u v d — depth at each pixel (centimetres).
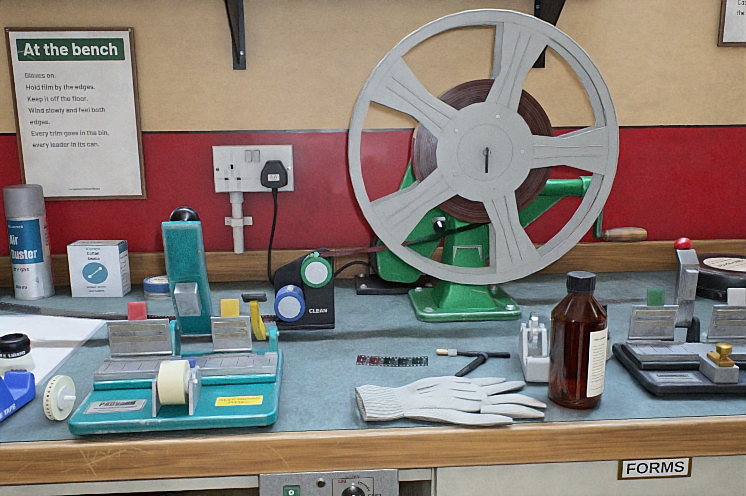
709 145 135.1
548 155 96.1
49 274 123.6
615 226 137.4
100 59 124.0
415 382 81.5
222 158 126.2
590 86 98.5
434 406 74.4
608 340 89.3
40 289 122.1
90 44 123.3
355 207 133.3
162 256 131.2
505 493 76.4
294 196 132.1
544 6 124.3
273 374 79.8
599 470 76.5
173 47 125.1
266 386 78.9
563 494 76.9
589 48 129.8
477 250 109.9
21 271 120.5
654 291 86.4
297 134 129.7
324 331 103.7
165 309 115.5
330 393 81.6
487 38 128.2
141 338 82.6
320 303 103.8
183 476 71.2
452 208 97.2
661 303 86.4
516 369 88.4
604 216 136.8
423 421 74.3
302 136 129.9
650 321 87.0
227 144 129.3
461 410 74.9
